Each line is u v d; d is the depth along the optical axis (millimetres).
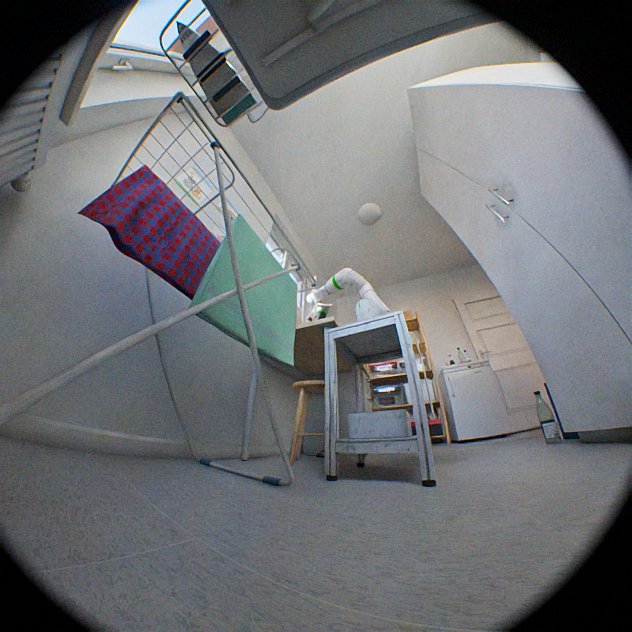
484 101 453
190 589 98
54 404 362
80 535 111
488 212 783
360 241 2734
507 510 198
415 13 163
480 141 603
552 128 275
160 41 209
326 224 2536
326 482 556
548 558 80
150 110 669
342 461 1042
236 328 557
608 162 178
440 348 2516
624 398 245
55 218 405
